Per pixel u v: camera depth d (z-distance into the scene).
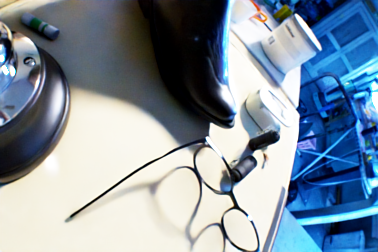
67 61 0.179
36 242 0.113
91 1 0.224
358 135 1.308
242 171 0.226
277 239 0.422
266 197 0.263
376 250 1.226
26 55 0.110
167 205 0.183
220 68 0.214
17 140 0.112
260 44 0.515
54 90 0.143
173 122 0.223
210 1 0.176
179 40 0.202
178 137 0.219
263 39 0.515
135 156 0.185
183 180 0.203
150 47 0.248
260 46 0.508
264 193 0.263
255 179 0.263
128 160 0.180
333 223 2.256
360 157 1.132
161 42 0.226
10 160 0.110
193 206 0.197
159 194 0.183
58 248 0.121
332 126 3.170
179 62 0.209
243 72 0.351
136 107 0.205
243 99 0.316
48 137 0.134
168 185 0.192
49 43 0.174
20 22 0.160
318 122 3.204
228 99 0.218
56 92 0.145
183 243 0.176
